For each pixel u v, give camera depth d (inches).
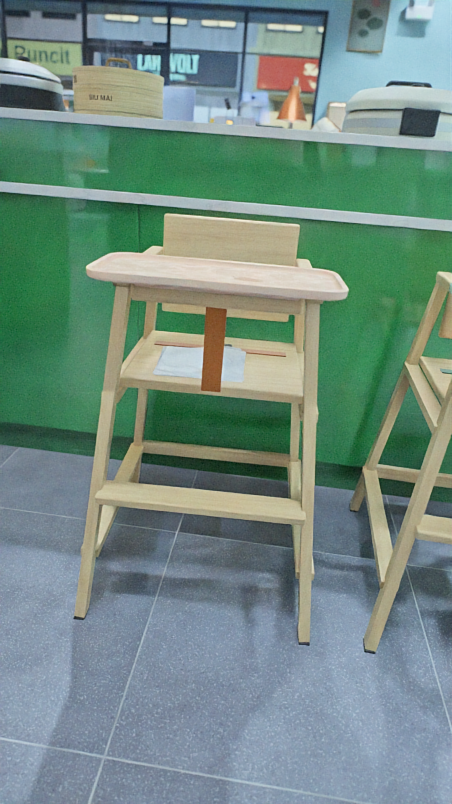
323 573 51.80
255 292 32.85
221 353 38.29
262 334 58.33
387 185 50.71
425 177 50.03
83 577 43.32
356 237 53.08
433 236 52.16
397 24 237.70
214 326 37.50
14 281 59.42
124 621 44.65
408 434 60.96
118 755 34.63
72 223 56.03
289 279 37.18
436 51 239.91
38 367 63.40
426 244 52.54
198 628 44.56
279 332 58.00
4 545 52.09
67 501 59.41
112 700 38.10
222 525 57.52
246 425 63.07
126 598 47.00
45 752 34.46
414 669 42.41
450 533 39.35
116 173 53.32
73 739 35.36
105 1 248.57
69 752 34.57
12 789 32.33
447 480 57.49
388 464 62.82
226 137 50.77
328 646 43.85
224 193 52.81
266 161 51.17
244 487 64.65
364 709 38.91
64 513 57.39
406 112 52.17
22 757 34.07
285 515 39.88
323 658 42.73
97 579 48.84
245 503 40.92
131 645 42.51
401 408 59.79
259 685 40.07
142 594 47.57
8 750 34.41
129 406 64.00
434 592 50.53
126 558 51.68
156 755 34.81
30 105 57.20
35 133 52.75
